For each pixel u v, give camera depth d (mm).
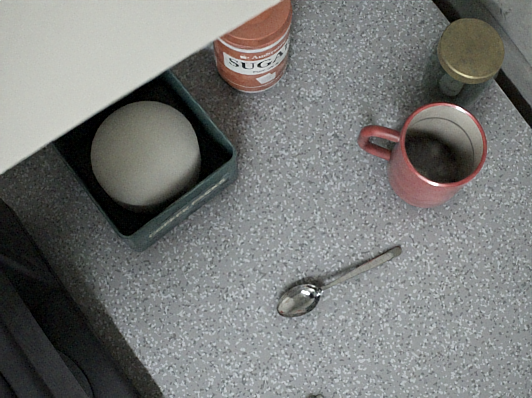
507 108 812
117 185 733
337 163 796
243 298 763
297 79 816
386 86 816
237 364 748
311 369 747
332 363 749
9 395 419
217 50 747
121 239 775
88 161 791
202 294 763
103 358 713
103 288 763
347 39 828
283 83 815
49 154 795
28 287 655
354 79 817
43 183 788
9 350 425
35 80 115
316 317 759
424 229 780
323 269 770
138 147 737
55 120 131
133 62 131
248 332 755
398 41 828
